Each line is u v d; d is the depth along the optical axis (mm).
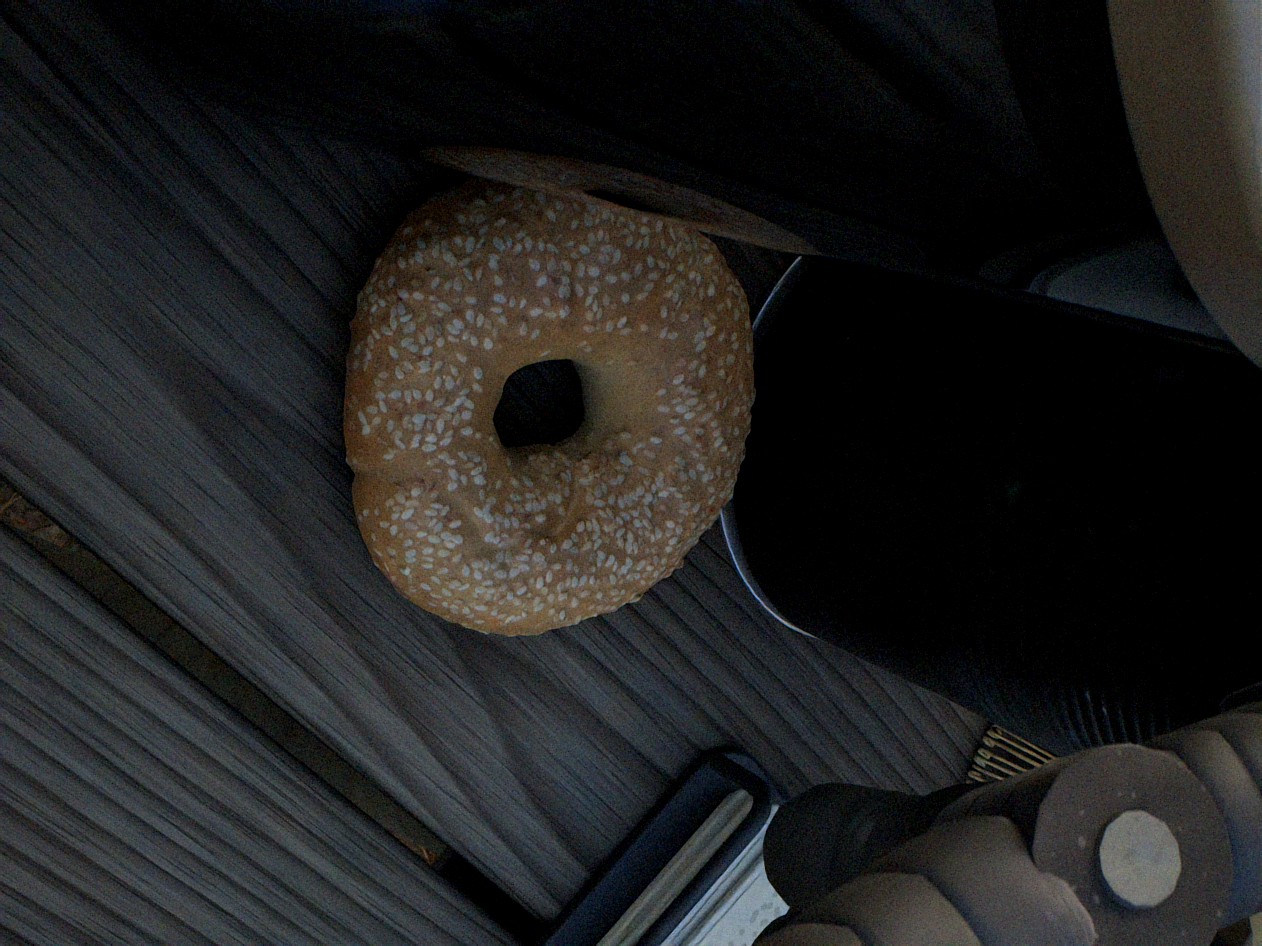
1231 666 295
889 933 126
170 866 371
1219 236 130
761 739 440
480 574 350
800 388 372
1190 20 118
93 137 304
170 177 313
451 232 323
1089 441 316
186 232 318
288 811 380
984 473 334
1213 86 120
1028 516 326
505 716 398
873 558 363
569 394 372
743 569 410
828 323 370
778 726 441
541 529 352
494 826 409
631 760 422
